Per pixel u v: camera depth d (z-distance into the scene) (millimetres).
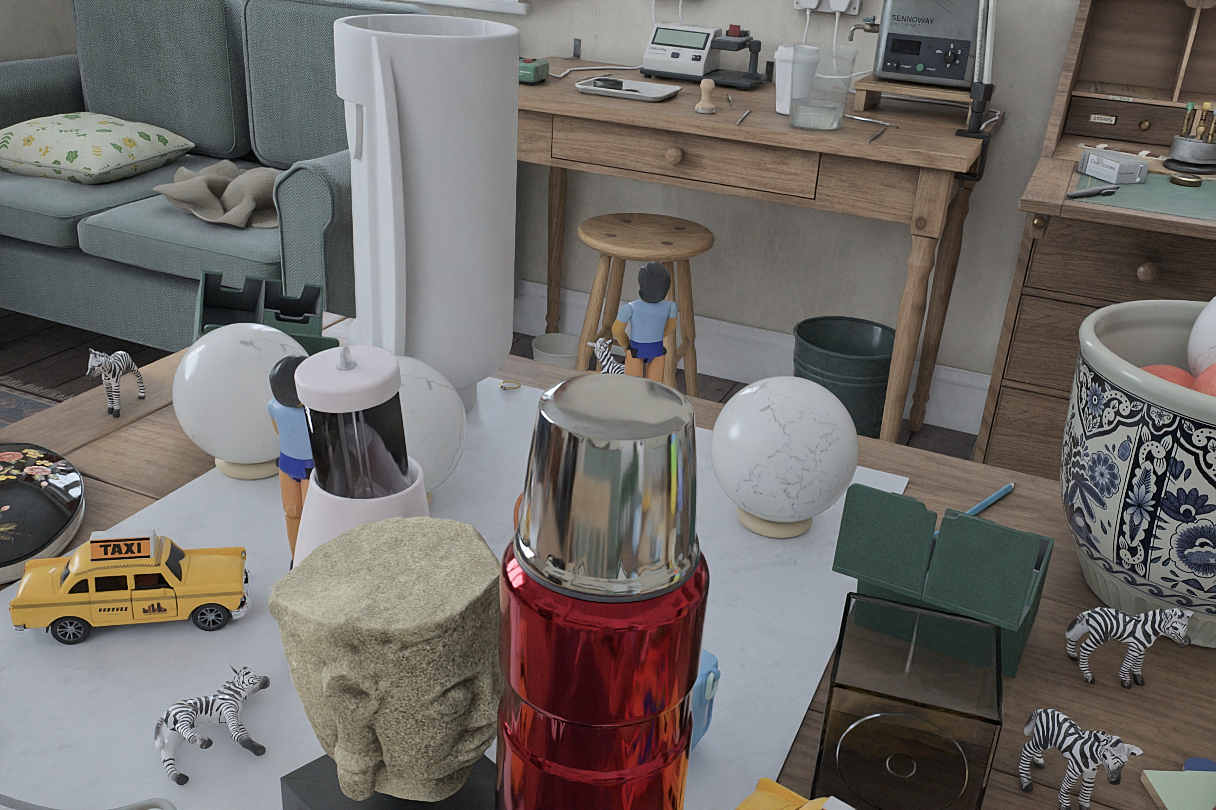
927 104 2460
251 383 750
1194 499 624
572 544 357
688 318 2617
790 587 715
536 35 2833
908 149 1996
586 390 371
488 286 851
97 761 543
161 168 2851
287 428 640
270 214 2500
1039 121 2430
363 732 446
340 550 484
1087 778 542
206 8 2806
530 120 2322
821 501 734
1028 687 640
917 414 2692
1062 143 2127
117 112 3034
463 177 801
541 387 981
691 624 377
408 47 756
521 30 2845
